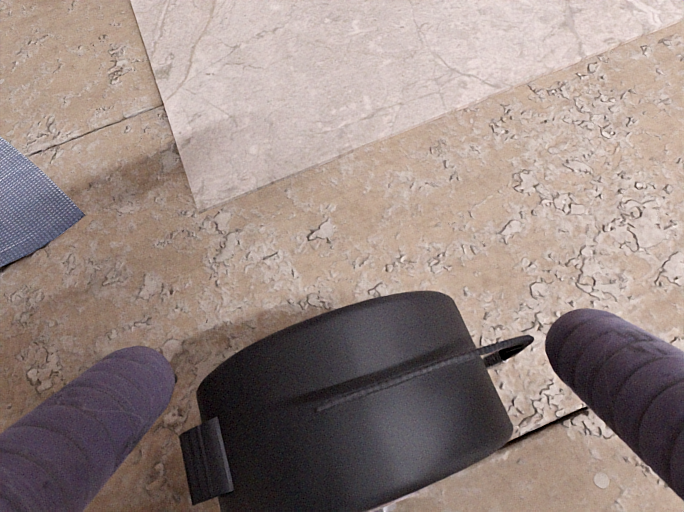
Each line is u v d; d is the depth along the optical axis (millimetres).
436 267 152
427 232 157
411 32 189
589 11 185
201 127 181
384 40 189
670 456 55
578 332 81
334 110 178
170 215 169
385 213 161
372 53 187
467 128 172
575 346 80
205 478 87
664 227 150
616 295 143
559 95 173
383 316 83
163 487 135
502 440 83
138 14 208
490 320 144
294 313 151
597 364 73
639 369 65
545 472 127
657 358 66
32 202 176
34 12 218
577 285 146
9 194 178
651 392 61
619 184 157
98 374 80
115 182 177
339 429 74
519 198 159
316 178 169
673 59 175
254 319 151
